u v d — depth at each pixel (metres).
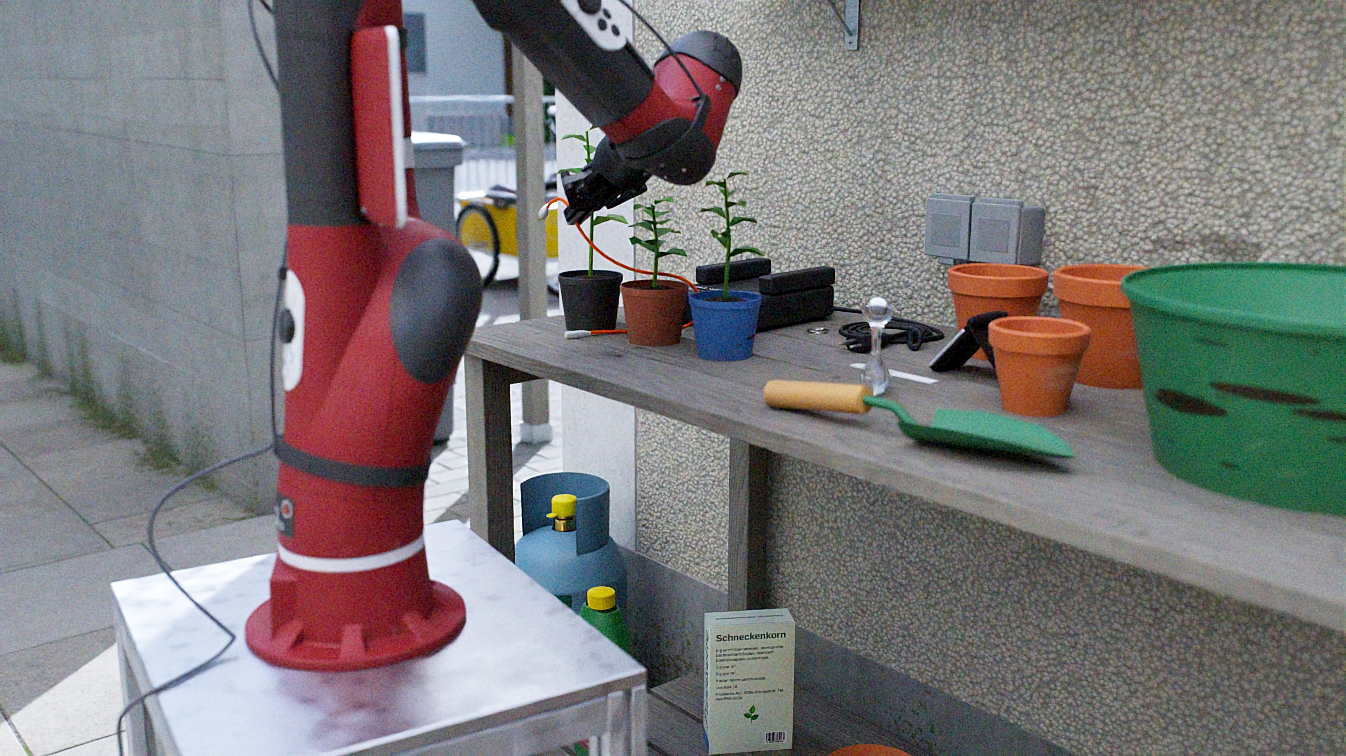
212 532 3.388
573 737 1.102
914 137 1.768
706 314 1.518
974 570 1.797
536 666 1.130
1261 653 1.482
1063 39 1.566
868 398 1.224
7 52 4.933
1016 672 1.766
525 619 1.228
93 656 2.658
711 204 2.120
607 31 1.212
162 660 1.141
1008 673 1.777
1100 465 1.119
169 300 3.843
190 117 3.475
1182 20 1.445
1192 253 1.476
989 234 1.621
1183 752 1.581
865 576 1.967
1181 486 1.061
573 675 1.113
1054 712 1.725
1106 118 1.536
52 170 4.673
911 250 1.802
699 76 1.347
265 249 3.393
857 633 1.999
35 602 2.934
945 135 1.726
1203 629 1.535
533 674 1.115
